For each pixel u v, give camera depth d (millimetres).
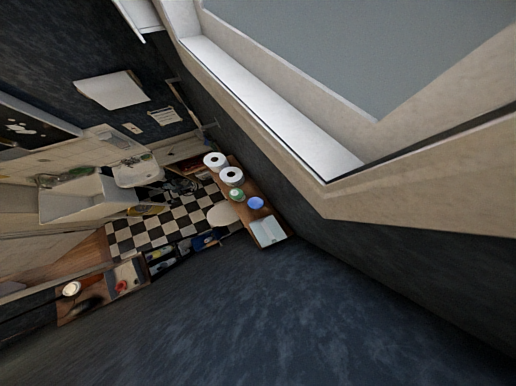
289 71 146
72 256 1590
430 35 68
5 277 1505
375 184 81
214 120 502
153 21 268
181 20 237
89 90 614
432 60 72
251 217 541
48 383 253
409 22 71
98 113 789
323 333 134
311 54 122
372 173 79
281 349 137
